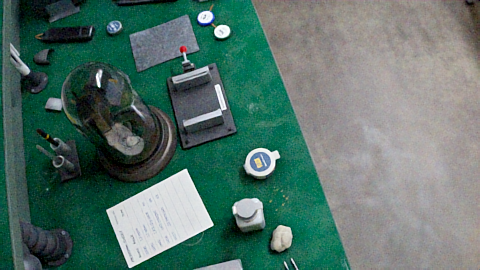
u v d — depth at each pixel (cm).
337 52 196.4
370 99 185.7
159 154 101.8
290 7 209.1
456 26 193.7
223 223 96.9
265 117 105.1
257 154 98.7
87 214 101.9
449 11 197.2
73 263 97.8
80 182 105.2
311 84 192.0
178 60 114.5
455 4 198.3
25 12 130.1
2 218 54.0
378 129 180.2
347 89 188.8
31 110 115.4
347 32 199.7
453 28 193.5
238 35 115.0
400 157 174.4
